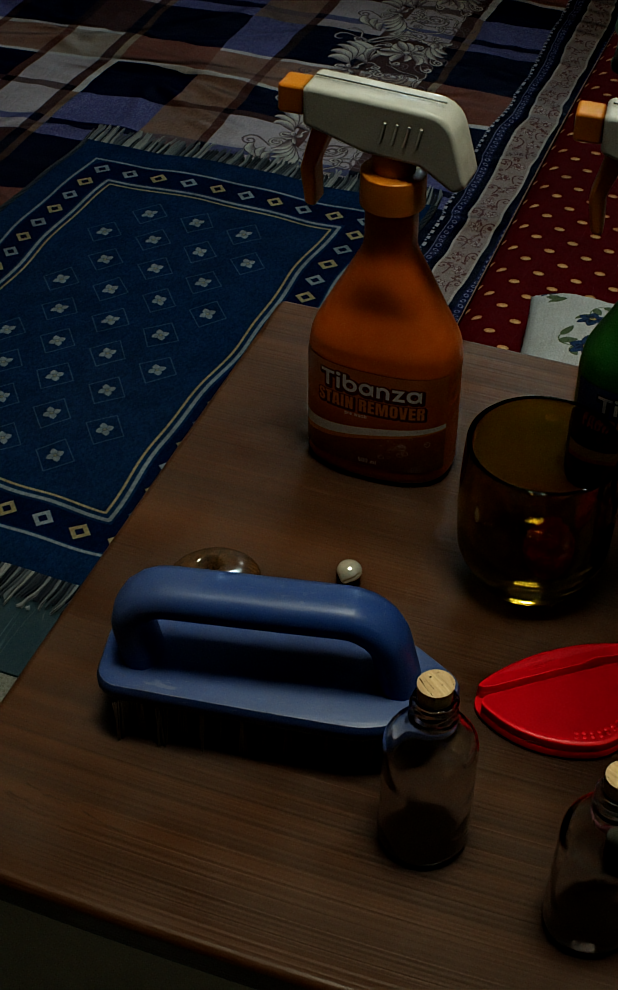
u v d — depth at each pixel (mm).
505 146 2683
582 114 705
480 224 2475
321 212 2487
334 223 2461
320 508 825
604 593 779
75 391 2117
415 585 782
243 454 858
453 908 635
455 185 720
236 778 686
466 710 719
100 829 663
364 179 735
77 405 2093
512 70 2924
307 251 2396
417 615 766
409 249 760
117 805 673
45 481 1973
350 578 773
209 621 659
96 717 712
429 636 755
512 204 2530
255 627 657
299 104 726
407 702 675
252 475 845
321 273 2348
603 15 3153
